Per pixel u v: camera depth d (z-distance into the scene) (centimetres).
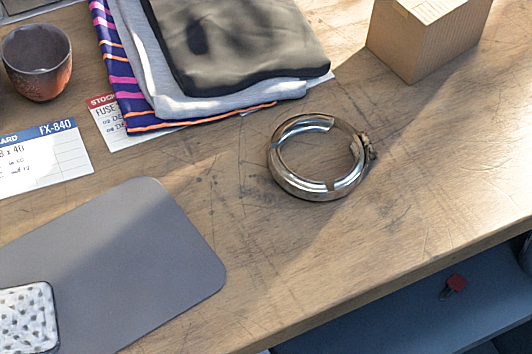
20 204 106.1
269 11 120.4
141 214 105.9
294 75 116.0
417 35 113.2
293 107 116.3
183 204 107.5
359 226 107.4
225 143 112.6
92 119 113.3
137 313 99.2
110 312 99.1
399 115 116.6
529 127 116.9
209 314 100.2
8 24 120.7
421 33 112.5
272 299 101.6
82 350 96.6
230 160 111.3
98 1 120.0
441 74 120.8
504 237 110.6
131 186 107.9
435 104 118.0
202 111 111.9
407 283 106.9
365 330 145.1
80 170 108.8
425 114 117.0
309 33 120.1
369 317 146.3
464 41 120.8
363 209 108.7
